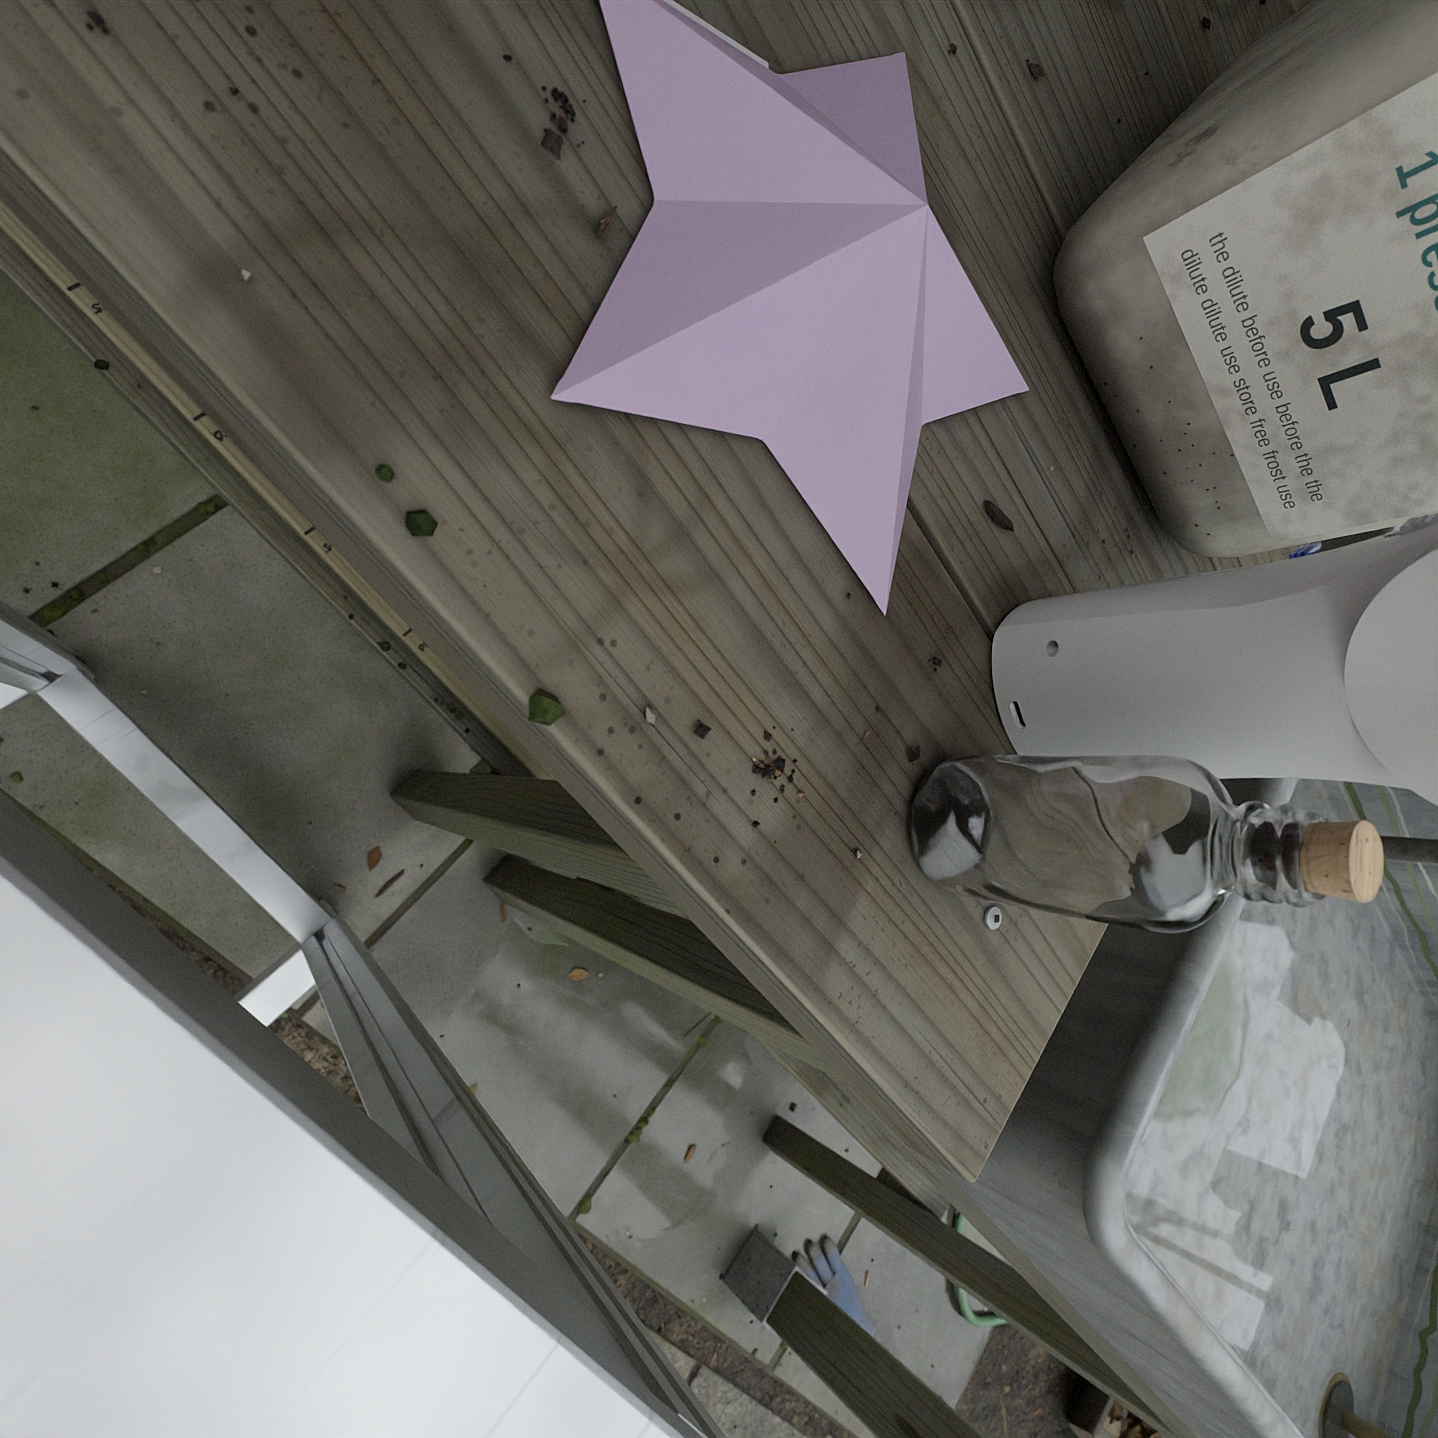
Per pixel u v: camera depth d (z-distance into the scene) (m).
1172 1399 0.491
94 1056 0.122
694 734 0.186
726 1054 1.187
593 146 0.175
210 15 0.137
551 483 0.168
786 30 0.205
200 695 0.842
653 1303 1.122
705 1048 1.168
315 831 0.898
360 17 0.150
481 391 0.160
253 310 0.139
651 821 0.179
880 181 0.175
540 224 0.168
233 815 0.855
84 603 0.791
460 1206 0.193
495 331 0.162
